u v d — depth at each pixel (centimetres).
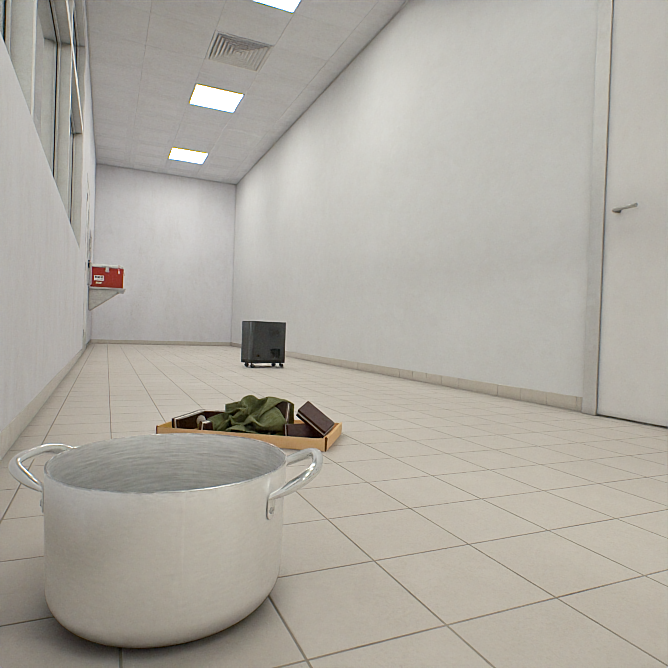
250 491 62.9
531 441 189.1
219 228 1012.7
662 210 231.5
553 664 60.2
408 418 230.7
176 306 982.5
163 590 57.7
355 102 531.8
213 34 501.6
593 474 145.8
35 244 192.5
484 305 341.5
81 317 563.2
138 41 518.3
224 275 1019.0
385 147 470.9
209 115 694.1
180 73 581.1
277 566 71.2
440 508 112.8
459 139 371.0
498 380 327.4
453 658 60.7
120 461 83.5
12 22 172.6
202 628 59.9
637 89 244.1
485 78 346.9
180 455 88.5
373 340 481.7
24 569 78.6
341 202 557.0
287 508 109.4
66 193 333.0
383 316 465.6
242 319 947.9
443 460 155.9
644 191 239.5
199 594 59.3
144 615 57.4
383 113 476.2
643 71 241.6
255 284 871.5
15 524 95.8
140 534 57.0
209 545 59.5
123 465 83.9
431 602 73.1
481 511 111.8
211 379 370.6
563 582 80.5
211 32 498.0
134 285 950.7
